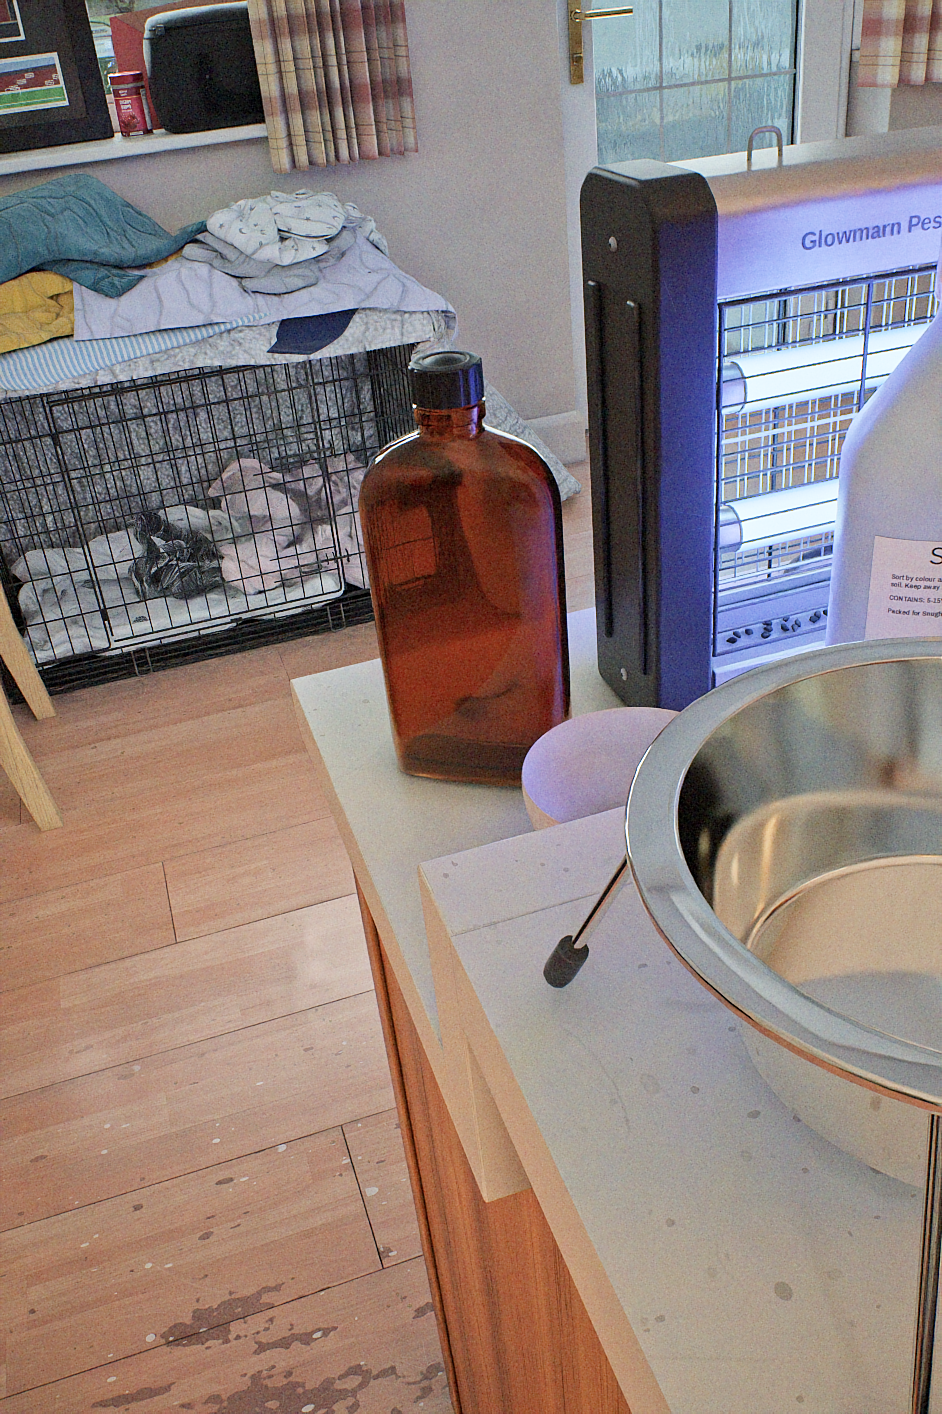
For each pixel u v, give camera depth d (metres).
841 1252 0.281
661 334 0.518
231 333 2.117
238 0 2.568
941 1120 0.217
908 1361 0.258
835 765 0.341
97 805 2.038
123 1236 1.333
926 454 0.481
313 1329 1.222
